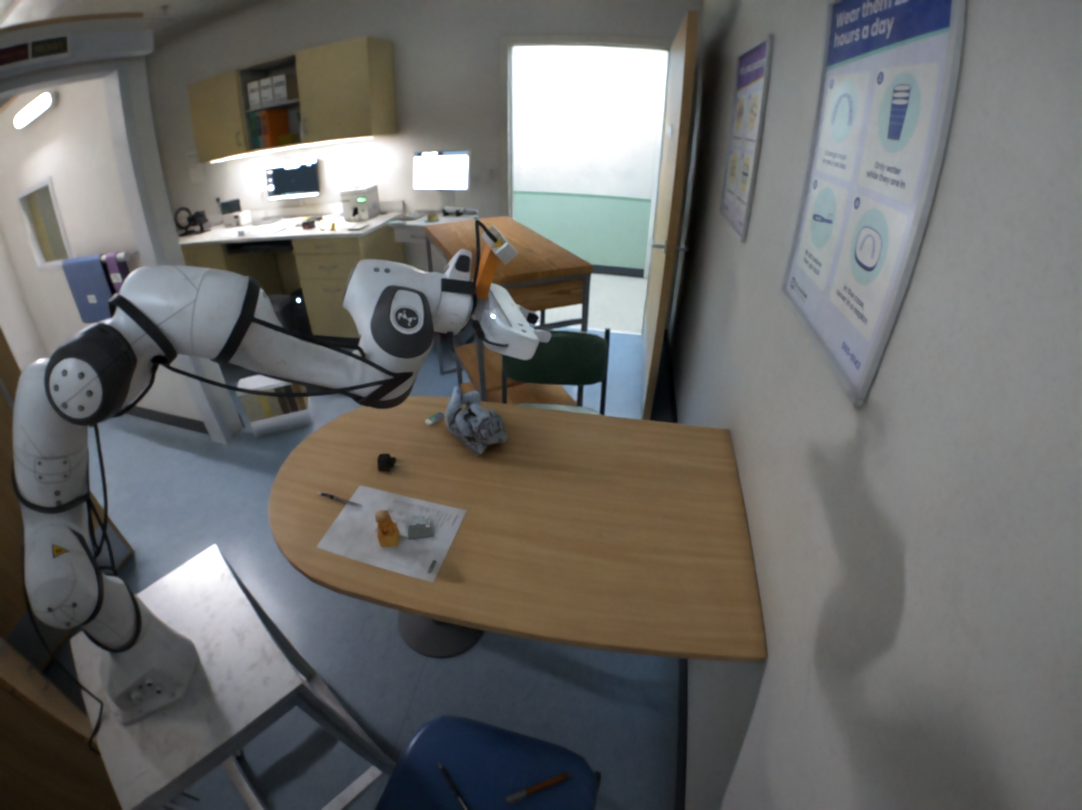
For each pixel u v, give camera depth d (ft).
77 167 4.795
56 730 1.684
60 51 2.588
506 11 7.577
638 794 3.440
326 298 9.865
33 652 3.153
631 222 14.170
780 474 2.821
